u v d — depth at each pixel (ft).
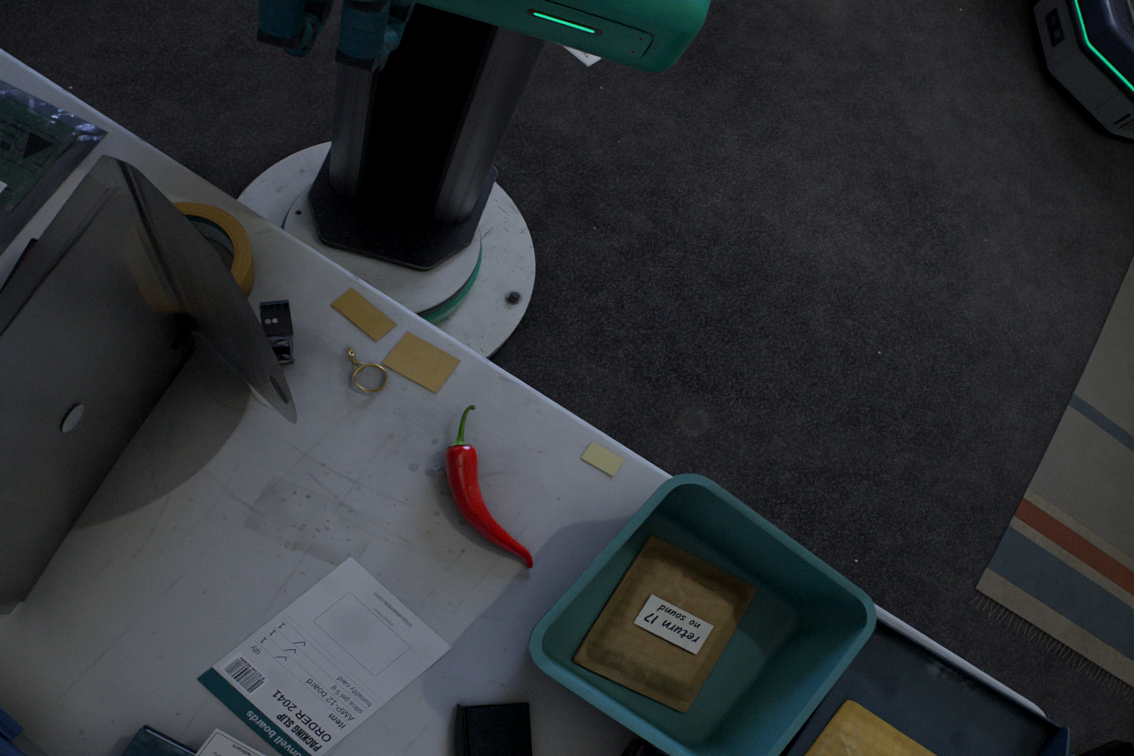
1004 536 5.510
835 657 2.260
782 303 5.550
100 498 2.197
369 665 2.248
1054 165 6.389
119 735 2.069
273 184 4.859
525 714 2.287
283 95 5.160
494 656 2.325
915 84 6.256
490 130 3.684
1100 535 5.685
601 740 2.330
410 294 4.561
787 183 5.776
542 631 2.093
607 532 2.470
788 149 5.845
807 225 5.731
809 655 2.350
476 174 4.101
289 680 2.195
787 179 5.784
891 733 2.477
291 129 5.120
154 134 4.930
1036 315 5.995
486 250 5.040
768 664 2.452
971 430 5.648
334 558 2.296
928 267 5.872
